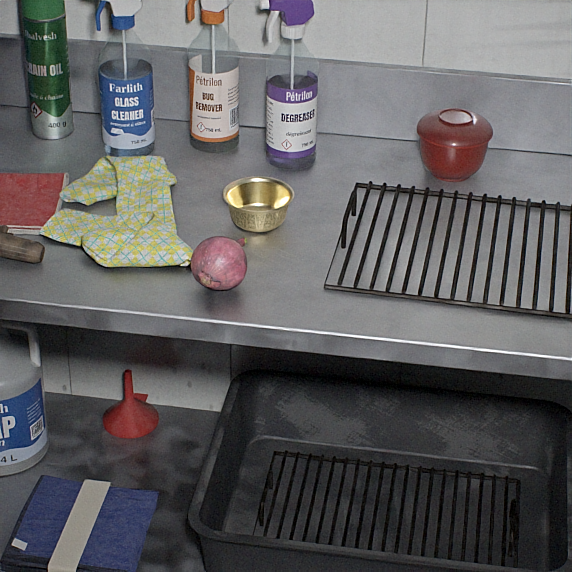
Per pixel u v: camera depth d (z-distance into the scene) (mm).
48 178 2022
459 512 2280
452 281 1833
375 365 2435
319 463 2359
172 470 2364
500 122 2129
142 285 1812
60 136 2156
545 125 2120
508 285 1827
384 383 2363
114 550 2148
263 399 2399
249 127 2203
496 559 2189
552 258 1865
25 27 2068
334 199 2012
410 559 2008
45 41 2067
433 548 2208
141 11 2150
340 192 2030
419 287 1796
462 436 2370
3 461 2322
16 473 2350
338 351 1742
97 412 2493
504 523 2240
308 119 2046
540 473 2363
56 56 2086
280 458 2387
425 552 2200
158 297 1789
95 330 2494
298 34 1989
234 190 1955
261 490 2317
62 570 2112
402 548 2207
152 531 2237
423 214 1958
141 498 2251
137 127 2072
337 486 2329
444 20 2080
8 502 2288
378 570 2042
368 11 2090
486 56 2099
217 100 2074
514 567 2164
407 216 1951
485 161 2120
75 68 2197
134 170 2024
